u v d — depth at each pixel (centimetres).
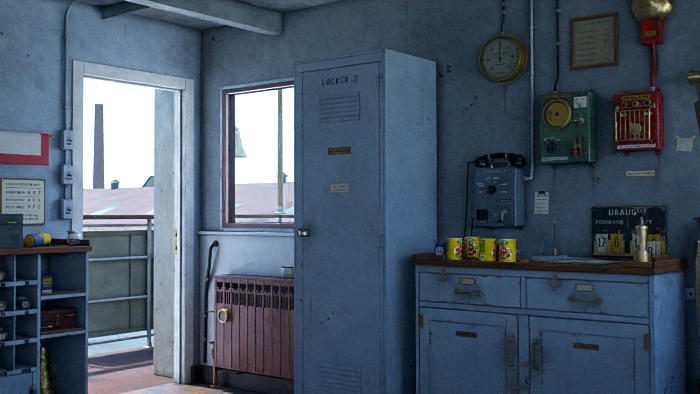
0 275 411.2
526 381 364.9
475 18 431.8
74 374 450.9
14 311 413.5
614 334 341.0
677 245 366.8
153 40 531.5
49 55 473.0
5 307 412.2
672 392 347.7
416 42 454.4
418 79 429.2
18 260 435.1
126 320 682.7
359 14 479.2
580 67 394.6
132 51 518.5
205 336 552.2
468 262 382.0
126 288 684.1
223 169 546.4
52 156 473.4
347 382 416.5
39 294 424.3
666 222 369.0
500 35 416.0
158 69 534.3
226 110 546.8
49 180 471.6
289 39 512.8
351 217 417.3
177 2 450.8
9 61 453.8
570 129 387.0
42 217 466.6
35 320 424.2
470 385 381.8
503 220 406.5
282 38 516.4
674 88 368.7
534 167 409.8
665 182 370.4
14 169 455.0
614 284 341.4
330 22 492.6
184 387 535.9
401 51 460.5
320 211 430.0
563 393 353.8
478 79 430.1
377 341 405.9
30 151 454.2
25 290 430.5
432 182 438.0
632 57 380.6
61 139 475.7
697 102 199.1
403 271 415.4
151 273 704.3
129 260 686.5
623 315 339.0
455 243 392.7
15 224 420.1
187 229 550.0
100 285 665.1
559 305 356.1
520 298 367.6
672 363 348.3
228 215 546.6
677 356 353.8
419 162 428.6
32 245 430.6
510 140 418.1
